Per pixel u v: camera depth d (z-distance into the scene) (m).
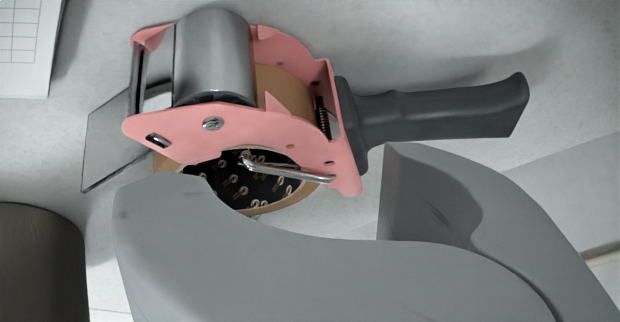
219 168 0.322
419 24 0.235
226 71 0.196
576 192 1.581
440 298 0.077
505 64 0.271
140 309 0.097
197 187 0.115
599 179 1.525
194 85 0.193
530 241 0.090
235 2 0.208
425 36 0.245
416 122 0.259
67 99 0.253
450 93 0.255
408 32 0.242
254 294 0.078
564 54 0.257
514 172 1.744
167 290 0.080
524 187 1.715
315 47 0.249
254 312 0.074
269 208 0.322
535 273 0.082
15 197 0.343
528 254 0.086
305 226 0.498
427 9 0.224
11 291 0.322
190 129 0.214
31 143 0.284
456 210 0.115
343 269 0.083
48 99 0.248
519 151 0.386
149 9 0.202
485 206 0.100
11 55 0.186
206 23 0.202
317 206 0.456
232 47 0.202
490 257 0.087
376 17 0.229
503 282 0.080
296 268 0.083
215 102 0.199
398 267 0.083
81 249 0.415
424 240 0.135
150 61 0.212
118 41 0.218
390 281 0.080
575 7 0.213
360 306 0.075
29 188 0.336
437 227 0.127
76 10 0.190
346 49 0.253
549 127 0.348
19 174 0.315
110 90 0.255
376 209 0.479
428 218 0.130
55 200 0.363
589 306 0.075
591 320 0.072
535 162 1.691
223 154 0.325
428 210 0.129
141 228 0.097
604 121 0.337
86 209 0.389
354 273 0.082
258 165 0.249
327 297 0.077
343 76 0.278
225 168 0.323
